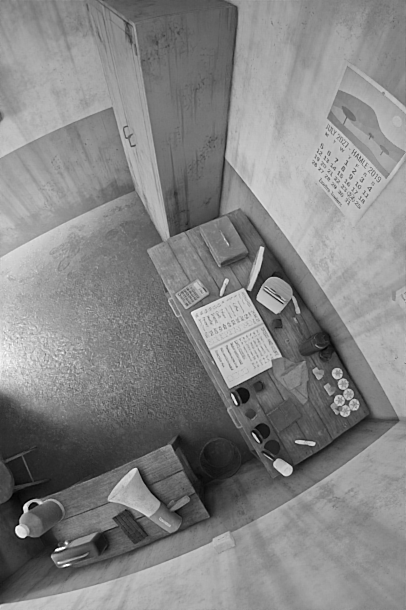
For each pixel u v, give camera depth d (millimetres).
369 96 620
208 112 1247
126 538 1173
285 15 670
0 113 1375
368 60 555
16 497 1761
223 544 881
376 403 1293
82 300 2329
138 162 1836
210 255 1620
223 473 1919
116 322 2273
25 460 1898
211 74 1055
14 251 2479
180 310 1517
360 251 988
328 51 640
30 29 1048
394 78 526
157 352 2202
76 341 2218
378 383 1217
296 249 1408
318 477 1115
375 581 410
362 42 532
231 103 1246
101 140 2004
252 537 893
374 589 389
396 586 362
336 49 613
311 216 1167
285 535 804
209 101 1189
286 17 673
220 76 1082
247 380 1403
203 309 1506
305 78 782
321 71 710
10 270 2415
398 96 548
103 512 1214
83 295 2343
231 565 760
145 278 2395
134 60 911
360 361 1294
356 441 1246
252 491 1354
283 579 579
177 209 1843
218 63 1015
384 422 1245
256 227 1701
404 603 309
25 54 1161
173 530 1126
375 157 721
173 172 1520
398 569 404
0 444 1925
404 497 638
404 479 722
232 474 1673
